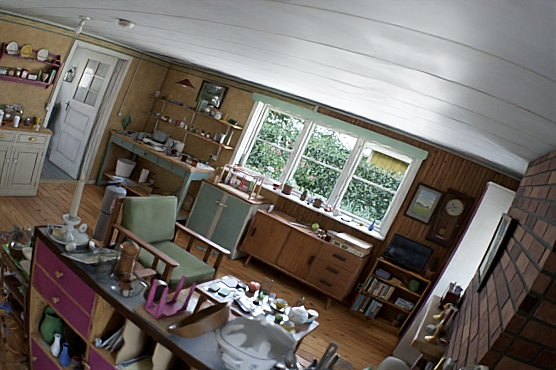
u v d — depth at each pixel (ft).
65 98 18.371
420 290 12.714
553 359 2.649
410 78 4.619
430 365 5.689
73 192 15.367
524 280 3.290
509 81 2.941
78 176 17.538
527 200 5.384
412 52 3.451
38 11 8.864
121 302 3.762
